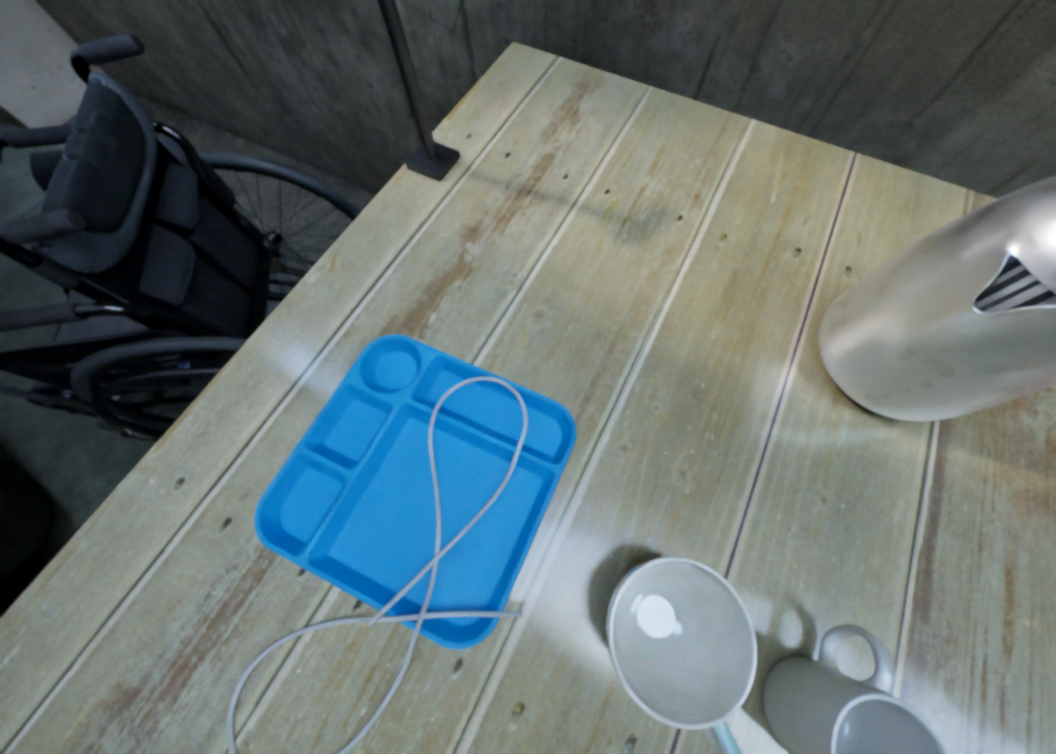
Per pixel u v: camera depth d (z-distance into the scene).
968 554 0.396
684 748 0.338
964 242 0.316
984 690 0.354
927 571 0.390
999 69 0.549
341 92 1.183
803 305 0.503
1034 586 0.385
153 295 0.695
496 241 0.538
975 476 0.424
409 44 0.939
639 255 0.531
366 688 0.353
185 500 0.411
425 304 0.501
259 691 0.352
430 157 0.572
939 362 0.342
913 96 0.613
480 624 0.363
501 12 0.784
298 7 0.994
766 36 0.632
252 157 0.884
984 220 0.309
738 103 0.730
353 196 1.580
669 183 0.579
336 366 0.468
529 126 0.622
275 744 0.338
